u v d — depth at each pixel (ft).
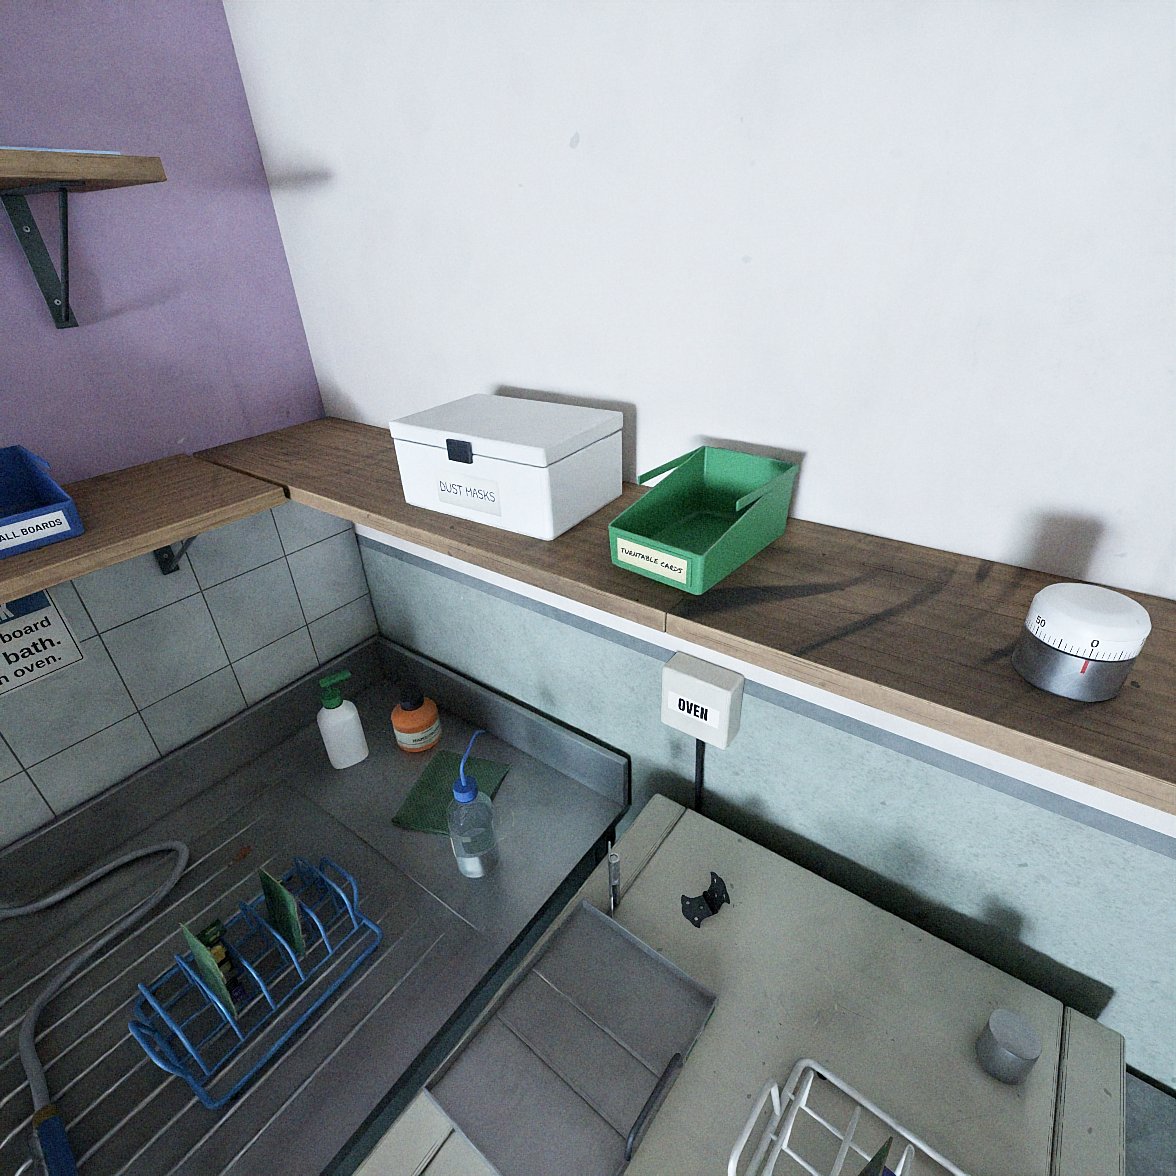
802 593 1.796
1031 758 1.304
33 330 2.629
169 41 2.731
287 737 4.070
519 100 2.202
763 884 2.665
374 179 2.750
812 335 1.955
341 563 4.098
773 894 2.624
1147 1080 2.365
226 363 3.248
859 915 2.534
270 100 2.924
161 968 2.856
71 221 2.632
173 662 3.417
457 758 3.812
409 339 3.047
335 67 2.620
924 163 1.623
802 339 1.977
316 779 3.754
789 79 1.718
